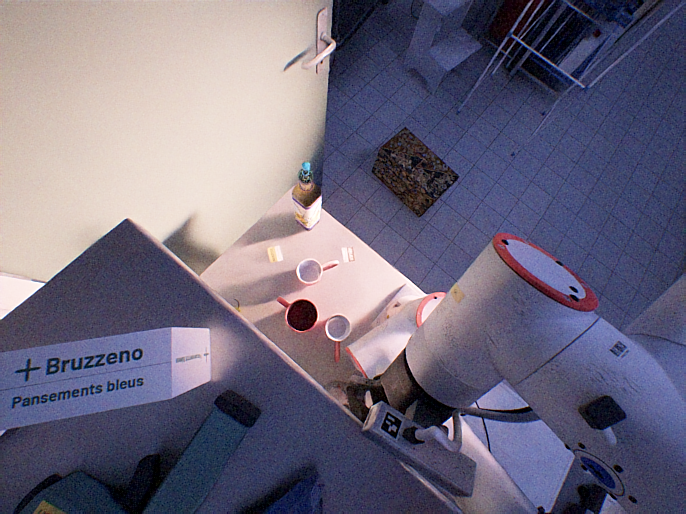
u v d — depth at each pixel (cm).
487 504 40.9
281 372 26.3
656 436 15.1
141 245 27.8
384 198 193.7
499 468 44.4
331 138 201.2
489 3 259.6
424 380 25.3
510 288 19.4
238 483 23.7
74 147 53.0
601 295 194.3
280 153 116.1
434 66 206.2
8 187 48.7
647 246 209.7
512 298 19.4
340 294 82.9
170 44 54.8
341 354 78.5
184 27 54.8
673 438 14.8
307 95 104.4
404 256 184.4
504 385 81.6
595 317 19.2
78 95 48.3
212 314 26.9
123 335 18.9
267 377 26.1
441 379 24.2
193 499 20.5
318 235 86.8
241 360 26.2
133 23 47.9
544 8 200.1
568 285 20.1
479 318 21.1
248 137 92.6
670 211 221.1
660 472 14.8
